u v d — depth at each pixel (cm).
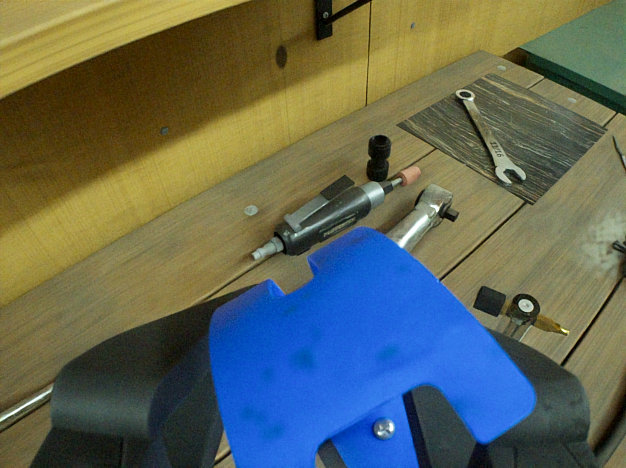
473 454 7.1
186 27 39.8
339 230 45.7
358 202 45.9
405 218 44.1
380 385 5.2
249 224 49.0
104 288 43.7
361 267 6.9
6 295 42.3
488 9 72.2
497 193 50.7
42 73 13.7
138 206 48.2
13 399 35.3
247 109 50.8
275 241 43.4
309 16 48.6
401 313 5.8
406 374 5.1
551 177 52.3
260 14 44.3
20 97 33.1
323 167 55.2
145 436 6.8
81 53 14.2
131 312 41.6
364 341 5.7
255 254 42.7
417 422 10.5
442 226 47.5
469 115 62.1
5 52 12.4
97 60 36.0
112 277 44.6
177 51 40.7
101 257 46.6
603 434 31.0
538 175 52.6
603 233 45.6
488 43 78.9
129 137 42.6
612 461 29.5
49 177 39.0
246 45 45.5
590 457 6.3
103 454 6.5
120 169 44.0
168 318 10.3
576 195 50.0
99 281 44.3
